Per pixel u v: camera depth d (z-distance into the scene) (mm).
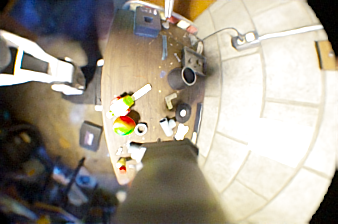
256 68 149
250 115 199
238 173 206
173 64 312
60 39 392
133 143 311
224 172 274
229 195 201
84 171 834
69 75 262
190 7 236
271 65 93
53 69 163
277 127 97
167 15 126
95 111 858
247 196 122
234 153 250
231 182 223
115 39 203
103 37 671
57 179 365
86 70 598
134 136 308
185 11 275
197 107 403
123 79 252
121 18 181
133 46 236
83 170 819
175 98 348
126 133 212
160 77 302
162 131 354
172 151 105
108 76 230
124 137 292
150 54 267
